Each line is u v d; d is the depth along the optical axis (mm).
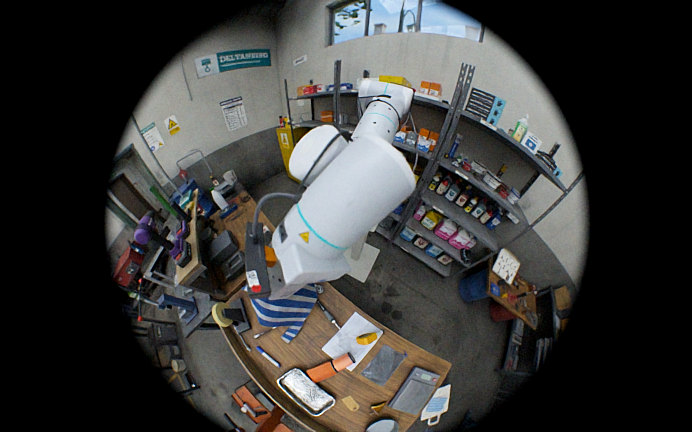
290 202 2201
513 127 331
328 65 884
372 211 121
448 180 995
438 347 835
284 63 1036
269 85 1325
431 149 836
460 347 764
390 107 228
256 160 2196
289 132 1628
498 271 785
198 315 323
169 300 194
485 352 591
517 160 442
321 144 144
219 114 1046
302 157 158
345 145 161
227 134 1387
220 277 504
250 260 135
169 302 191
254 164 2210
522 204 551
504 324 740
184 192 917
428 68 482
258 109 1533
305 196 135
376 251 1656
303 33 524
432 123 843
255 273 128
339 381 280
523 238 630
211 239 573
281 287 164
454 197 974
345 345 393
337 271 157
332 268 149
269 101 1572
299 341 387
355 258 1513
